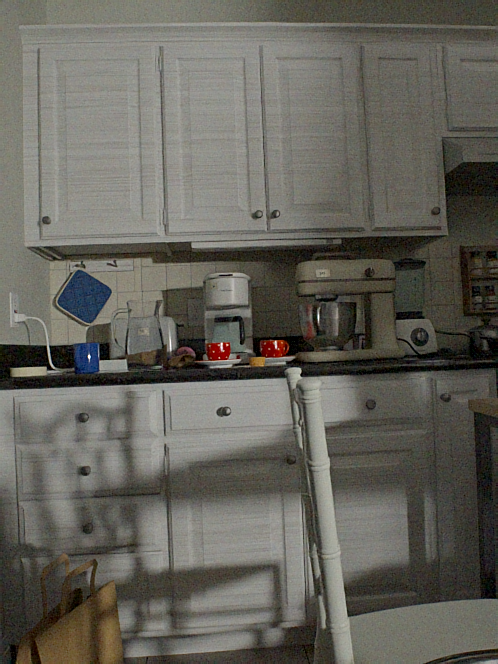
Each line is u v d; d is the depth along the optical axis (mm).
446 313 2374
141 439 1660
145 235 1985
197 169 1999
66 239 1977
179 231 1986
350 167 2038
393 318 1827
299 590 1668
